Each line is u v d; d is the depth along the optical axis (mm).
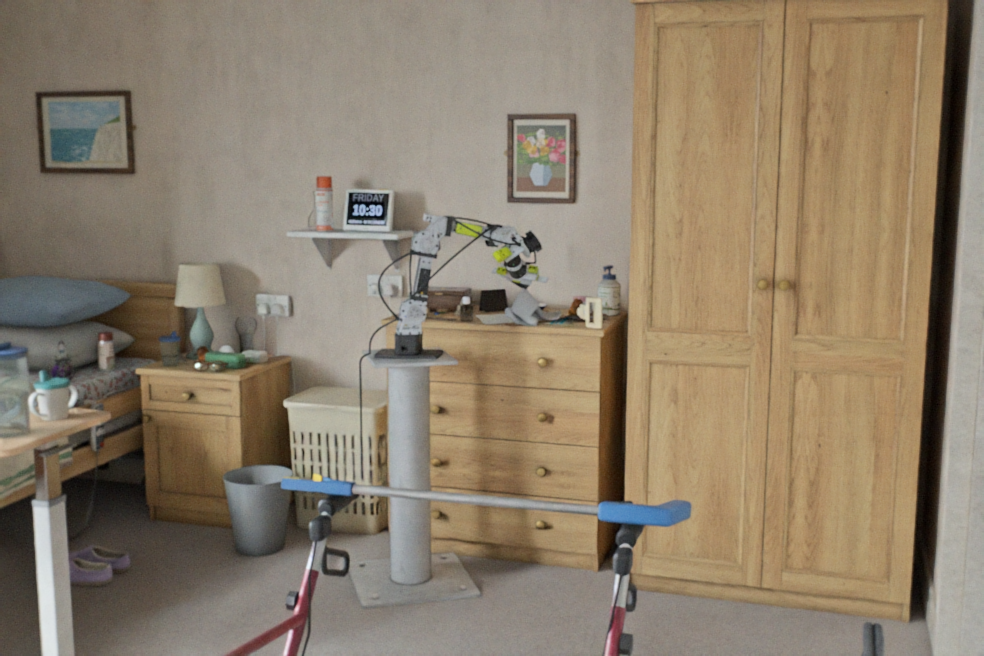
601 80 4084
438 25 4231
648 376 3601
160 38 4580
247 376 4239
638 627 3463
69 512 4539
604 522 3985
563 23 4093
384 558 4039
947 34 3728
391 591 3708
